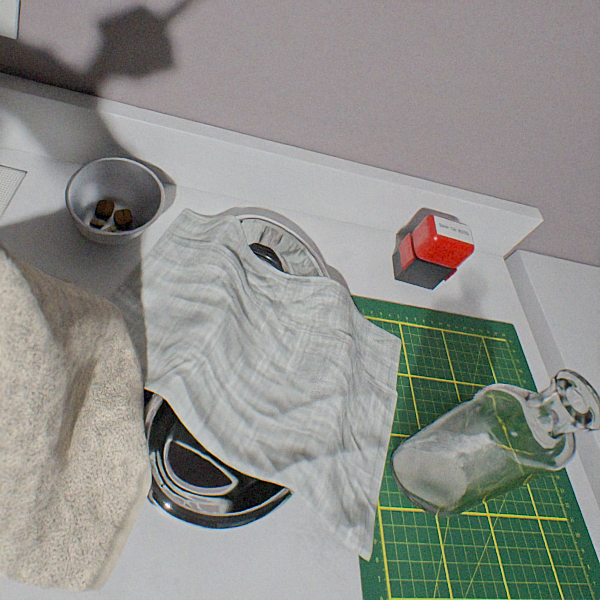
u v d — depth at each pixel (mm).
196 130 506
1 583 297
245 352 437
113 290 443
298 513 375
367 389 455
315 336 458
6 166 490
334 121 524
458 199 579
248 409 408
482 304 586
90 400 341
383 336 503
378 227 607
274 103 506
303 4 436
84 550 304
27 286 248
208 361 399
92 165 476
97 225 473
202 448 382
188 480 365
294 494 357
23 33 445
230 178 544
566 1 442
